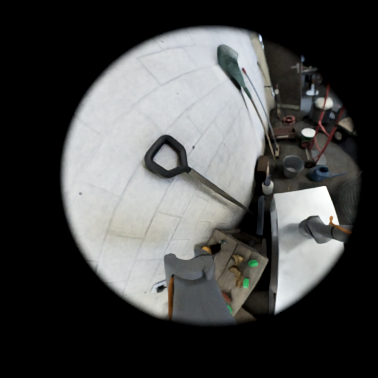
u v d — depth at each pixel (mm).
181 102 254
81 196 99
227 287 301
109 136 134
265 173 963
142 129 191
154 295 238
